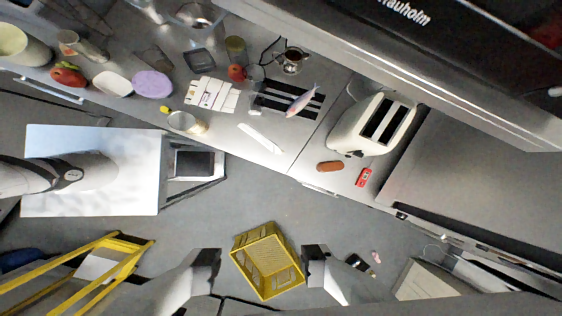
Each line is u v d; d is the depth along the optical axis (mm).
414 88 209
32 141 491
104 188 513
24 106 876
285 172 624
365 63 199
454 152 459
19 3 462
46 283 1073
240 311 1340
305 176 633
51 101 962
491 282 1374
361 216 1617
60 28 484
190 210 1425
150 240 1384
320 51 207
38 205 491
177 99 580
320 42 193
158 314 58
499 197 324
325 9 178
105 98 552
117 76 546
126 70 561
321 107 644
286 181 1530
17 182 319
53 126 498
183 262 73
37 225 1287
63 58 539
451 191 405
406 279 1557
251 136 610
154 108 570
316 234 1559
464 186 387
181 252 1413
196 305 1276
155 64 572
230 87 592
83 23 518
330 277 74
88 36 546
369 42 184
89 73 547
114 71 556
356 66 209
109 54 552
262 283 1391
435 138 544
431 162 503
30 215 489
